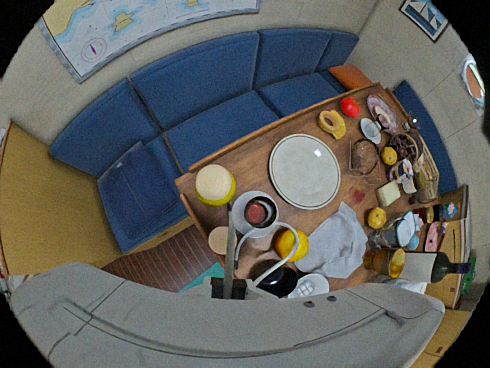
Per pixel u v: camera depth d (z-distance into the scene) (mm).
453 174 479
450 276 341
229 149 409
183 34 399
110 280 55
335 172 419
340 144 460
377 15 399
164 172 677
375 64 774
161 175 634
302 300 68
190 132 731
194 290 84
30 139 207
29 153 204
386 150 426
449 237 426
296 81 854
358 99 525
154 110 591
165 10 260
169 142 725
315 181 420
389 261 274
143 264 987
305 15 483
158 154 694
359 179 438
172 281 980
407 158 390
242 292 99
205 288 90
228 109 769
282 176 413
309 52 703
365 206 420
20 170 152
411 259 284
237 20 434
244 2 343
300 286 345
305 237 336
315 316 52
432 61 277
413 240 357
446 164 525
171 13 283
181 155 699
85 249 389
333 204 414
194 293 80
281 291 307
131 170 610
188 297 64
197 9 312
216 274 1008
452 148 451
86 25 125
